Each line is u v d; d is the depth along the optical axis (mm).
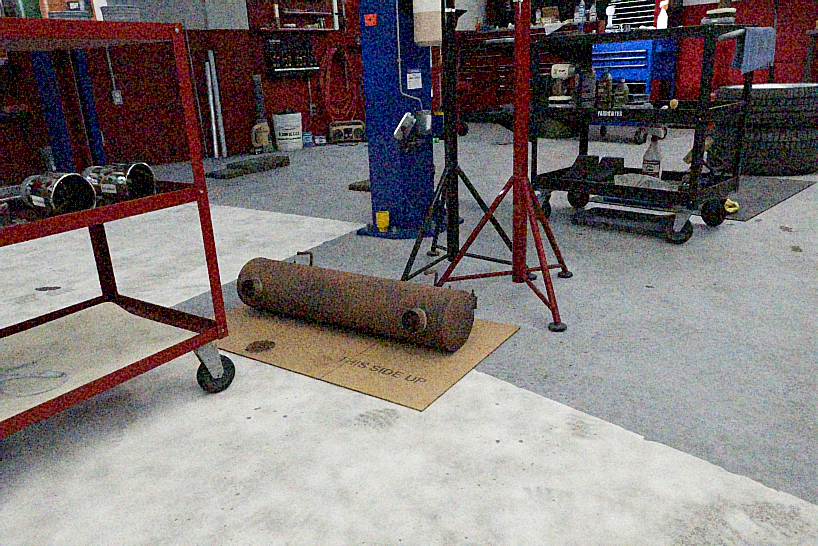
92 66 5306
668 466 1255
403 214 3059
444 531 1108
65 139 4601
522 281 2139
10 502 1243
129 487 1269
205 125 6090
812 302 2021
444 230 3074
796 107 3837
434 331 1706
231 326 2031
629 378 1600
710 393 1514
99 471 1326
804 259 2429
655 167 3003
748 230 2848
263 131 6273
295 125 6339
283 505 1194
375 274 2489
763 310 1977
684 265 2425
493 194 3873
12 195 1493
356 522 1140
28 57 4980
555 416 1446
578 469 1258
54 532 1155
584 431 1384
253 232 3229
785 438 1329
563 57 3305
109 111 5467
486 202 3664
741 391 1517
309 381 1661
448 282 2360
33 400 1288
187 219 3587
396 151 2968
